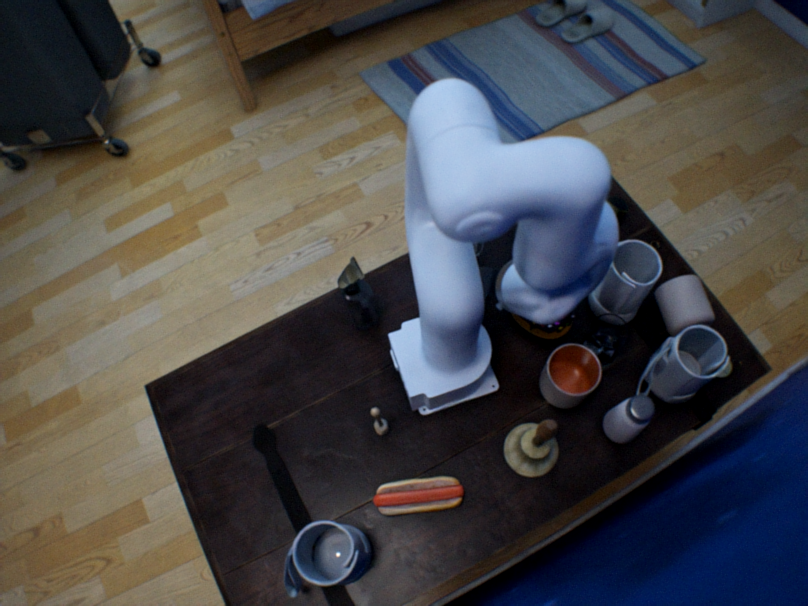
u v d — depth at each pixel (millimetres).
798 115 1717
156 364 1475
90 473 1351
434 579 747
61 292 1606
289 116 1844
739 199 1576
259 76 1952
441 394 792
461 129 469
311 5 1634
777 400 919
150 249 1646
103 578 1230
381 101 1841
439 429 843
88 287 1605
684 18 1969
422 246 663
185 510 1297
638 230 970
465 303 627
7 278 1650
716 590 240
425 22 2022
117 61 1830
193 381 904
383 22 2039
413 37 1985
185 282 1583
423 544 770
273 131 1818
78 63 1584
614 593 365
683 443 1279
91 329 1540
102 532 1281
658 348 868
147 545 1263
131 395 1440
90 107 1681
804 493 292
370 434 847
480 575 1191
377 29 2022
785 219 1534
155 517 1293
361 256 1575
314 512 800
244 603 747
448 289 627
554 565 725
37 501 1323
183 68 2020
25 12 1312
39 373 1489
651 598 297
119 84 2021
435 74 1875
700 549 333
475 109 483
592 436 818
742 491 416
